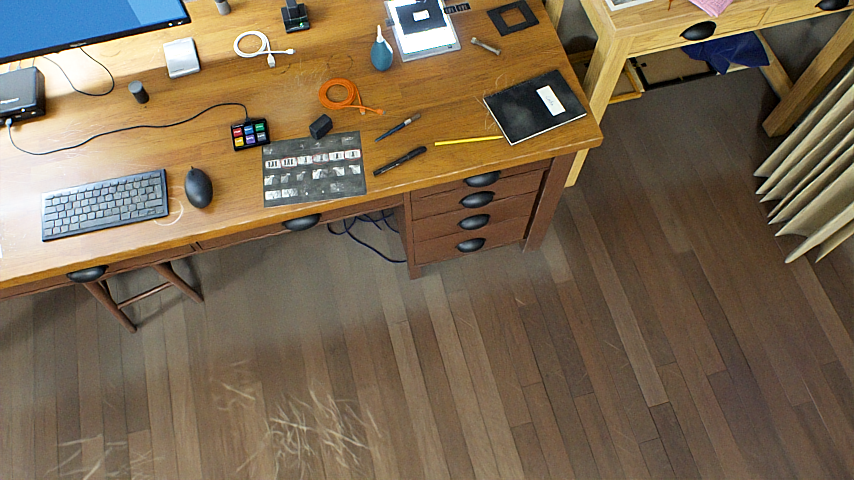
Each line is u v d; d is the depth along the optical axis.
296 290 2.172
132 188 1.484
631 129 2.409
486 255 2.210
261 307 2.150
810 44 2.223
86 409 2.021
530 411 1.988
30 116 1.581
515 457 1.933
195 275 2.204
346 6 1.719
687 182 2.310
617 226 2.244
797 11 1.703
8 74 1.590
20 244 1.446
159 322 2.136
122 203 1.470
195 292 2.109
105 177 1.514
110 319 2.144
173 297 2.172
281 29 1.691
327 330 2.112
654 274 2.166
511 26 1.667
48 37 1.453
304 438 1.970
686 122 2.417
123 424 1.999
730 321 2.092
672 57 2.277
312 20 1.701
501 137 1.531
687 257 2.189
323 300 2.155
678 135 2.394
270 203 1.474
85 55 1.671
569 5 2.201
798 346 2.052
